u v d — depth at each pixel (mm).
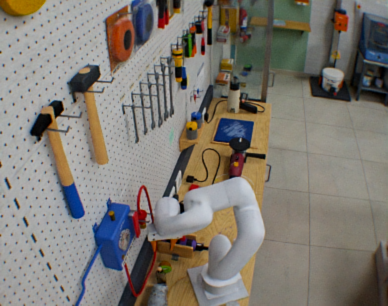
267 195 2985
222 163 1932
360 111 4087
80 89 700
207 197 993
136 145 1181
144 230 1393
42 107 628
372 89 4127
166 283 1346
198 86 2099
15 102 544
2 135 522
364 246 2473
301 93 4444
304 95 4400
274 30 4526
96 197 921
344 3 3982
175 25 1433
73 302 828
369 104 4236
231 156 1893
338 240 2549
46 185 676
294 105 4193
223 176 1847
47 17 583
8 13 459
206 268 1304
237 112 2346
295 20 4353
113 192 1034
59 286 754
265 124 2232
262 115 2319
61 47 654
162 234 990
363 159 3329
